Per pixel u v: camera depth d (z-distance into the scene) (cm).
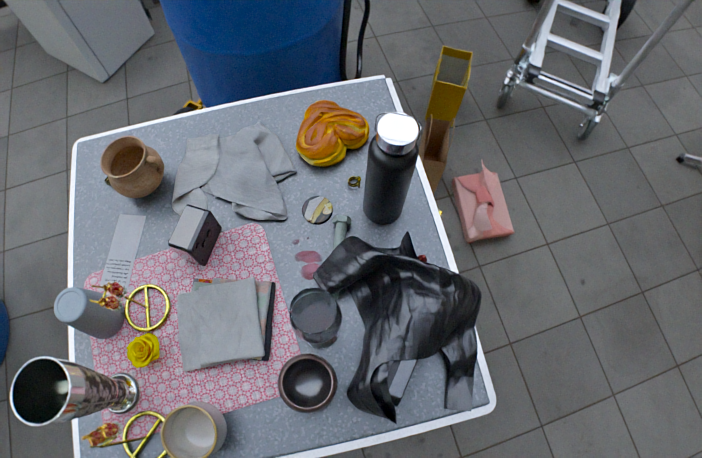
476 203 153.3
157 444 63.5
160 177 75.6
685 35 197.1
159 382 66.9
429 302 62.7
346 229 75.2
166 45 190.0
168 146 83.5
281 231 76.8
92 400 51.7
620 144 170.8
